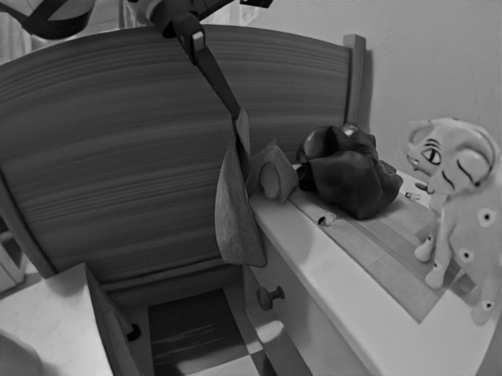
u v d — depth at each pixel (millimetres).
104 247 394
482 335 82
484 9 119
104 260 408
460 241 108
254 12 848
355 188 228
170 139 353
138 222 403
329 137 316
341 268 178
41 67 196
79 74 234
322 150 307
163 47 271
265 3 214
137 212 392
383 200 242
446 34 214
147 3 158
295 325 227
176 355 491
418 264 164
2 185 229
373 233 214
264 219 253
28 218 287
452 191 111
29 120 223
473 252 97
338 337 146
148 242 435
